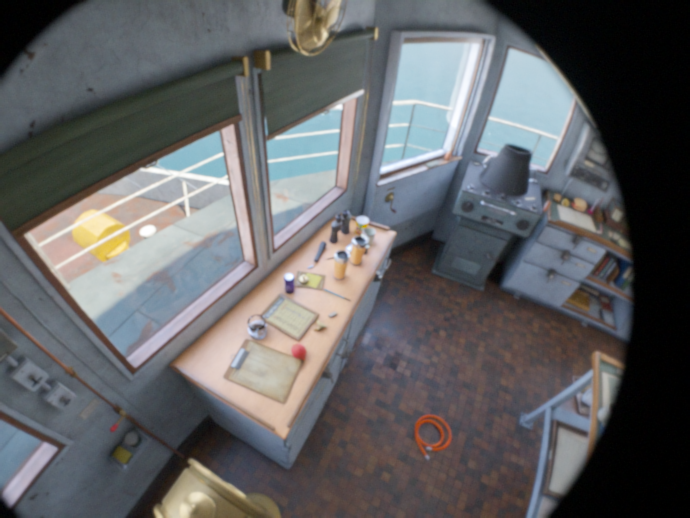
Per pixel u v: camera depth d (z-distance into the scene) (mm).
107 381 1175
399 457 1915
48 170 669
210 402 1634
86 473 1233
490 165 2222
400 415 2097
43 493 1033
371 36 1372
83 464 1200
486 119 2268
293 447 1580
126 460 1312
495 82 2049
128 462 1325
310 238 2013
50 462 1026
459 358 2357
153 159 874
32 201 671
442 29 1632
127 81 736
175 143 908
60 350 942
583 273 2169
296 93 1226
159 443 1698
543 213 2056
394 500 1749
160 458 1768
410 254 3156
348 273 1791
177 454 1892
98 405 1177
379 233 2018
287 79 1148
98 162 758
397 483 1812
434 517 1664
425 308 2695
